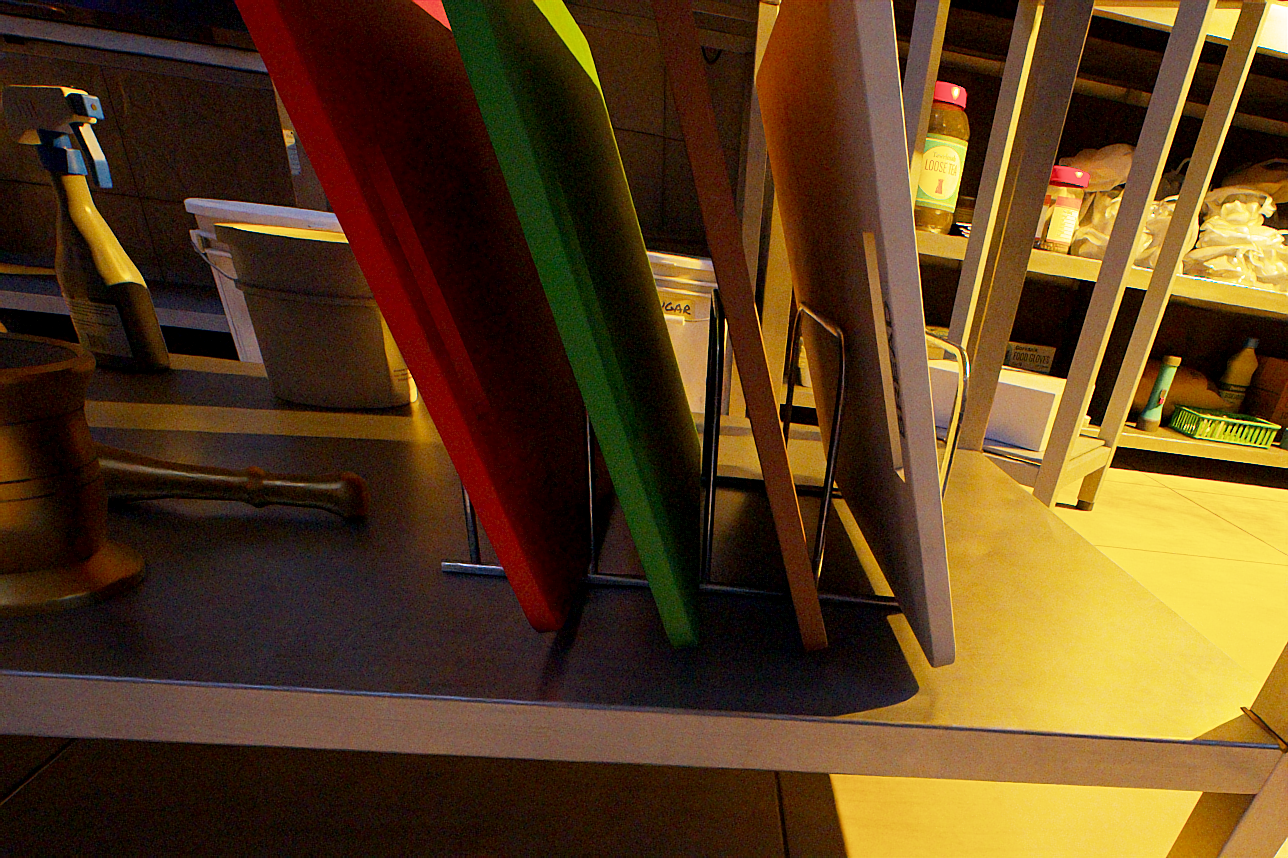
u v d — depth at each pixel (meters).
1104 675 0.455
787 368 2.093
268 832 0.564
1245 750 0.409
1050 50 0.740
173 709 0.335
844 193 0.337
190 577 0.408
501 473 0.347
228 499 0.483
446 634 0.392
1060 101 0.764
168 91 1.881
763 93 0.544
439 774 0.646
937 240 1.755
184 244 2.069
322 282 0.673
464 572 0.455
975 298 1.639
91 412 0.632
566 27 0.444
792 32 0.369
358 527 0.496
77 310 0.730
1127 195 1.099
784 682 0.396
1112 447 1.609
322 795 0.605
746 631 0.441
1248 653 1.116
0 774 0.577
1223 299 1.883
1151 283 1.445
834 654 0.431
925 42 1.146
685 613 0.370
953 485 0.800
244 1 0.236
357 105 0.281
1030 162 0.793
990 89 2.008
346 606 0.404
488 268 0.400
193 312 1.730
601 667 0.385
